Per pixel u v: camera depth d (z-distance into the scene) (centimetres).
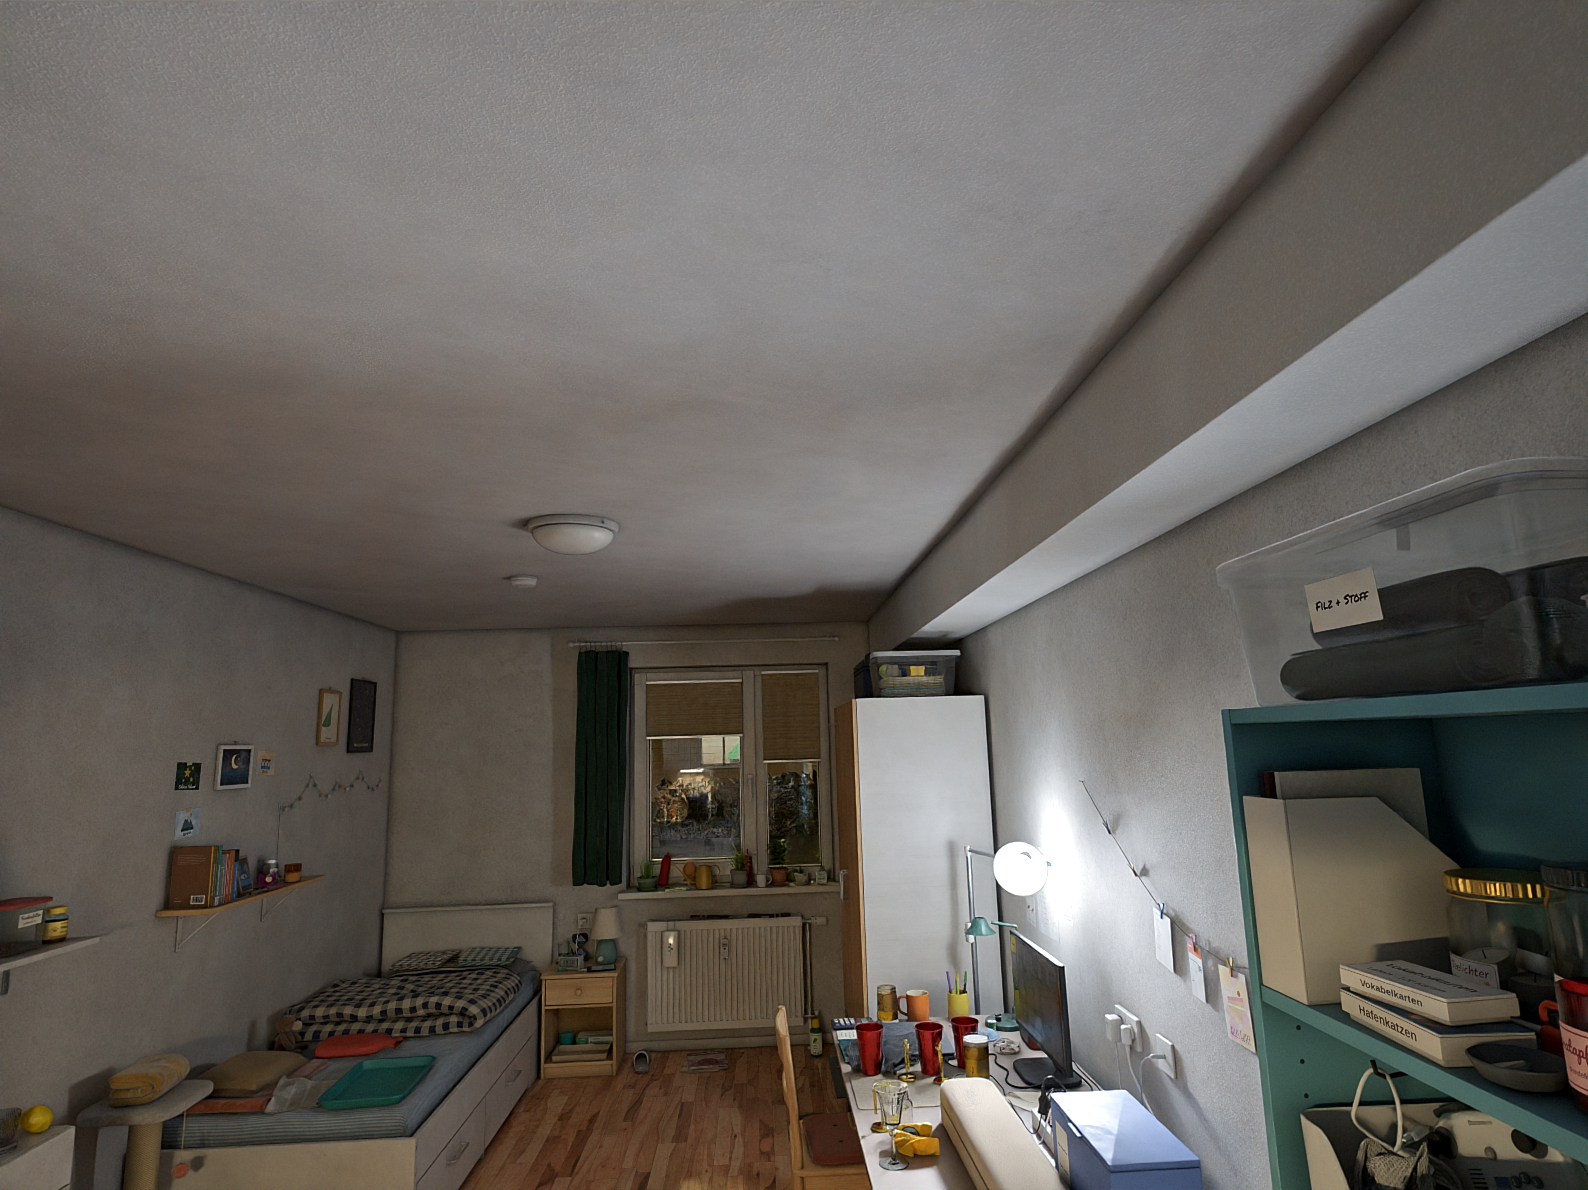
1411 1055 68.7
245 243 130.3
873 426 213.5
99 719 294.9
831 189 121.6
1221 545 186.6
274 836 399.8
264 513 273.5
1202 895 197.6
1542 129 79.3
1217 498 182.5
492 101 103.3
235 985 367.9
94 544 294.2
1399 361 116.6
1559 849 80.0
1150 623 220.9
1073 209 127.9
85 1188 284.7
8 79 97.9
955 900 361.5
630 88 101.9
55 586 277.4
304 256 134.1
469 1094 363.6
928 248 136.9
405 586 398.3
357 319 153.9
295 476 238.5
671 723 550.8
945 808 367.6
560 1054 483.5
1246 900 91.1
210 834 353.2
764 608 493.1
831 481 257.4
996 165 117.5
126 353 164.1
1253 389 125.7
